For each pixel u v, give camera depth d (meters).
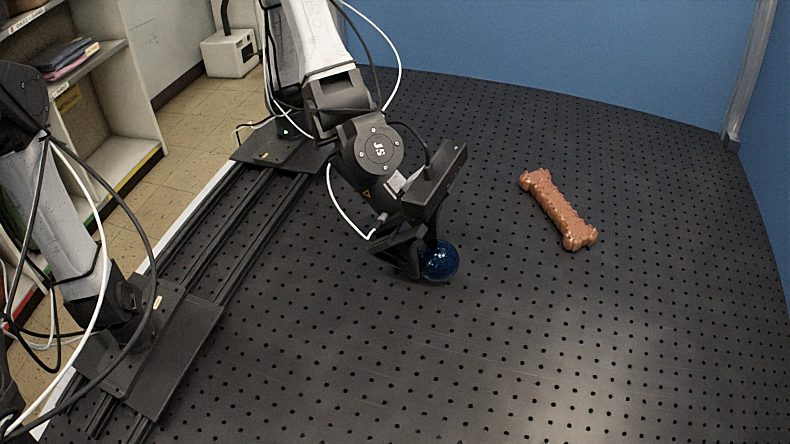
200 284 0.665
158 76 2.509
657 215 0.736
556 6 0.907
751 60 0.746
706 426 0.448
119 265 1.656
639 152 0.874
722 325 0.557
